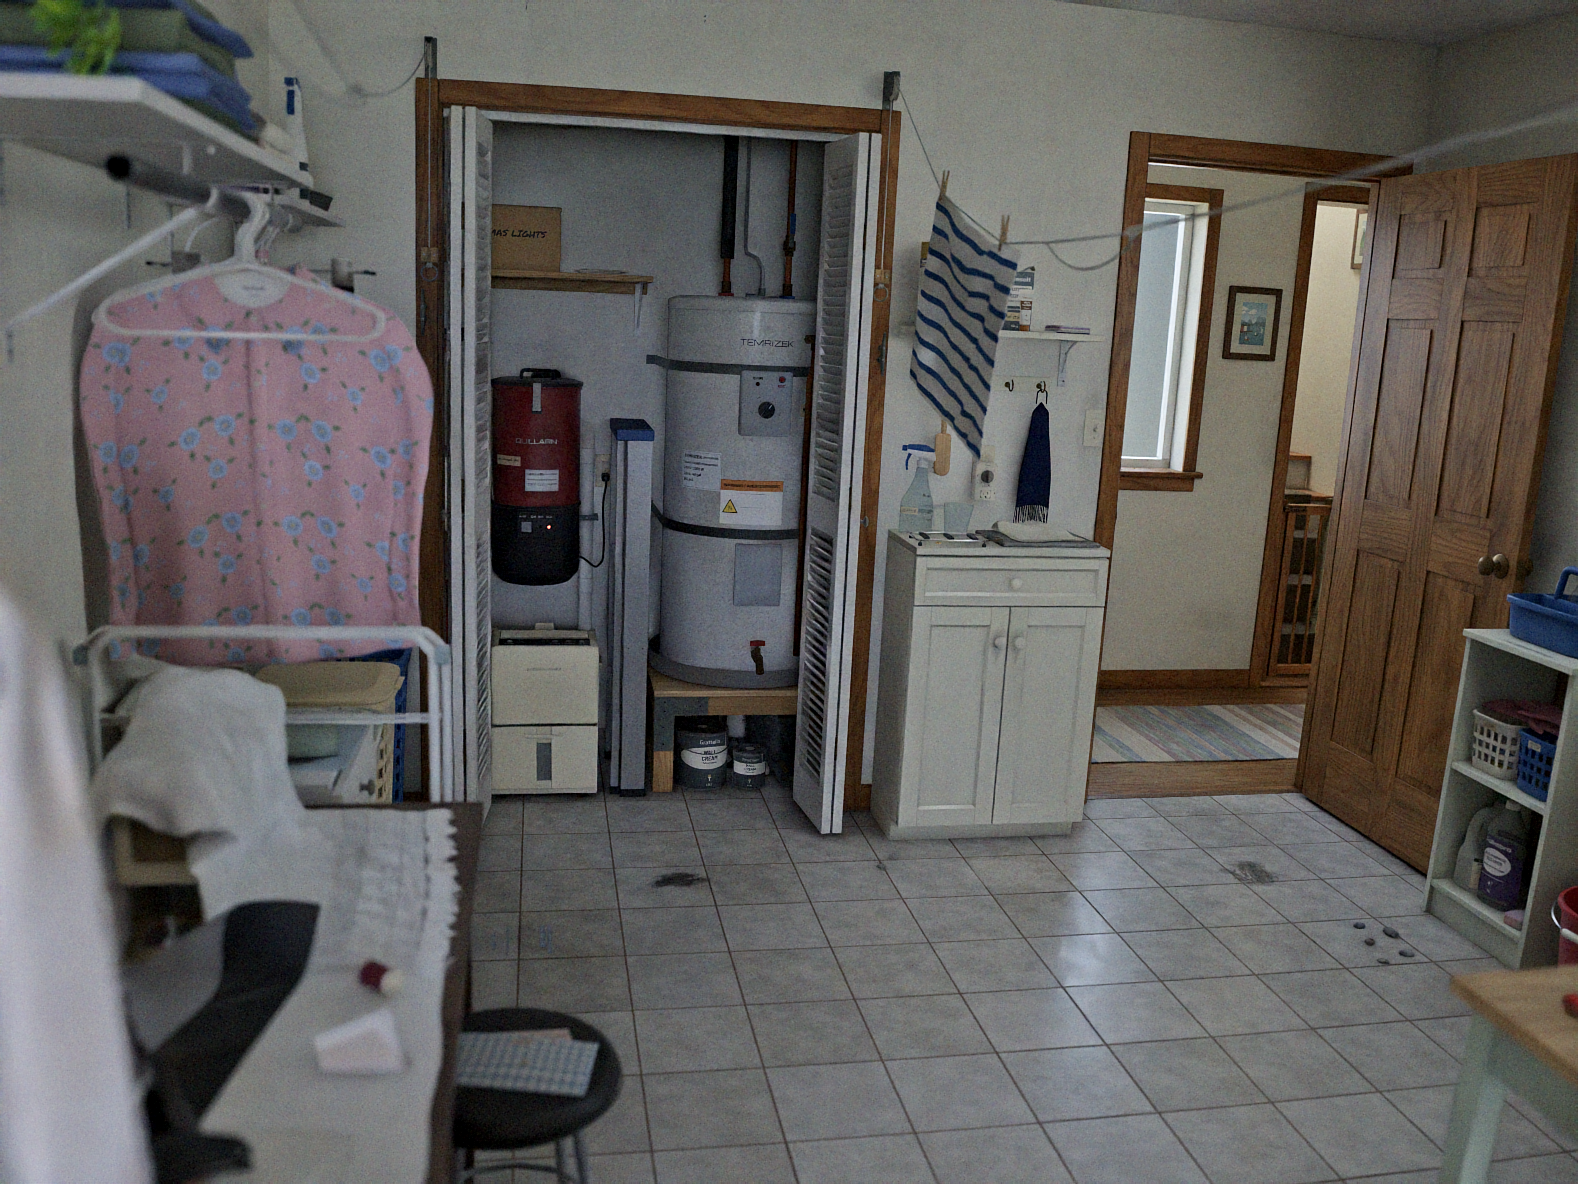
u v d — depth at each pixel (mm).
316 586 2177
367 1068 1273
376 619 2216
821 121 3596
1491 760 3363
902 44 3603
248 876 1538
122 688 2227
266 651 2157
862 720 4004
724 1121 2456
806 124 3591
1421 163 3948
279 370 2070
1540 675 3385
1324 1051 2775
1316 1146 2437
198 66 1543
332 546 2159
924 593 3616
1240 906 3488
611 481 4230
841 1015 2858
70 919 524
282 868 1657
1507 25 3547
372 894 1656
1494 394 3447
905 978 3033
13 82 1301
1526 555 3364
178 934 1532
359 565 2179
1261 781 4491
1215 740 4914
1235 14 3663
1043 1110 2532
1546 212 3248
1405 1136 2473
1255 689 5675
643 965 3039
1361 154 3892
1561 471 3410
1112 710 5248
